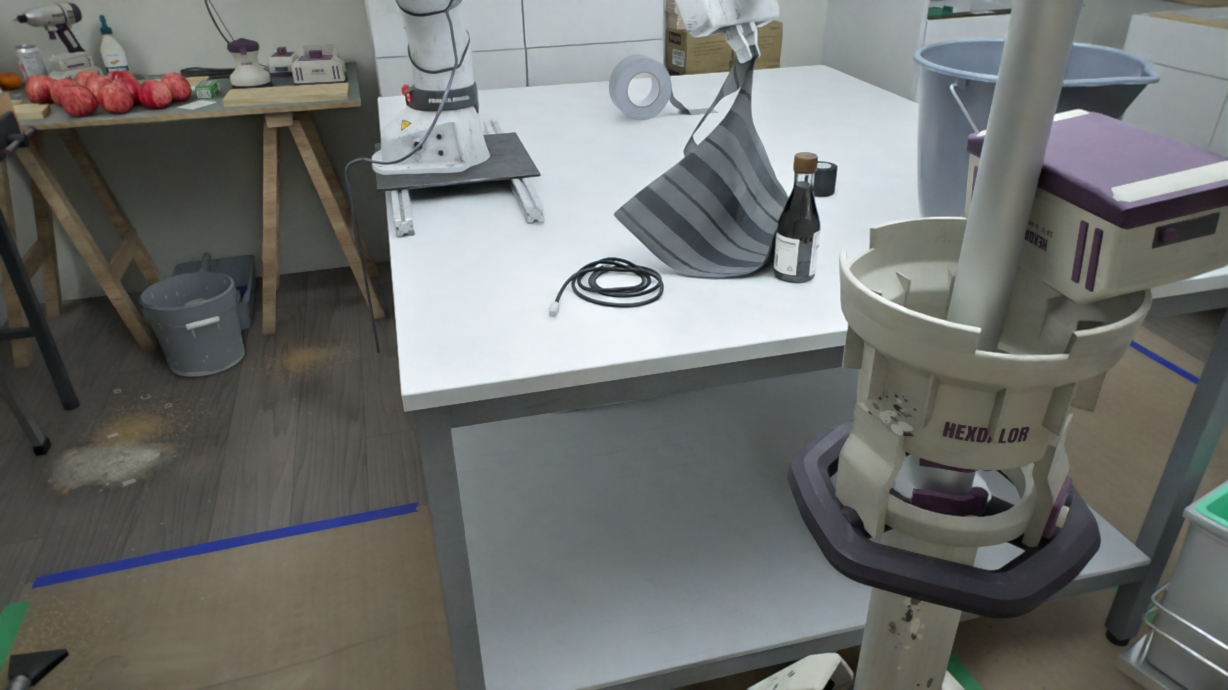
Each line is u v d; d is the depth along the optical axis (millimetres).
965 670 1603
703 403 1993
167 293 2632
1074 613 1722
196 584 1830
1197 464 1428
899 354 525
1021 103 490
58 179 2874
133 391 2519
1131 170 493
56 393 2516
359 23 2898
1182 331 2735
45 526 2004
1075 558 583
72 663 1655
